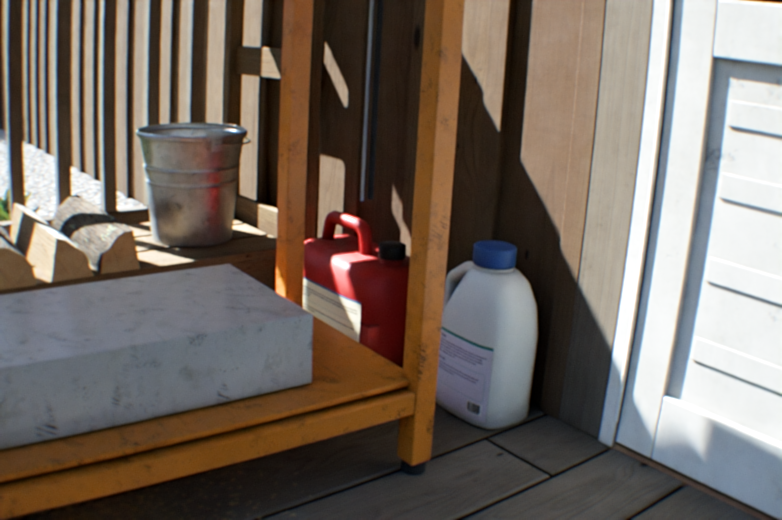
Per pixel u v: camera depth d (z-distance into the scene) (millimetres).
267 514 1016
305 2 1232
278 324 1009
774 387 1003
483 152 1376
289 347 1028
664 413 1145
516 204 1353
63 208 1751
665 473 1155
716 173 1039
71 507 992
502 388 1254
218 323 983
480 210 1401
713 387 1084
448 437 1248
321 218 1831
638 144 1125
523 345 1253
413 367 1083
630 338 1172
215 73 2163
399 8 1519
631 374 1186
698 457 1103
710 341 1081
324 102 1761
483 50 1361
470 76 1395
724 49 988
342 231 1744
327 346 1196
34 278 1406
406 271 1441
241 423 947
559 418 1318
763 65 957
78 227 1638
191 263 1620
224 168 1696
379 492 1082
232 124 1970
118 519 966
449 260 1506
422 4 1443
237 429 955
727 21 977
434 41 963
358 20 1600
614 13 1120
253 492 1060
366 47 1604
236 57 1924
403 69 1535
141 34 2570
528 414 1338
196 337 943
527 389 1291
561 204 1275
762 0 1108
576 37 1200
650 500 1081
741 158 1005
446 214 1032
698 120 1038
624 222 1164
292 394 1031
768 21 930
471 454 1198
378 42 866
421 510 1044
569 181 1236
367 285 1408
